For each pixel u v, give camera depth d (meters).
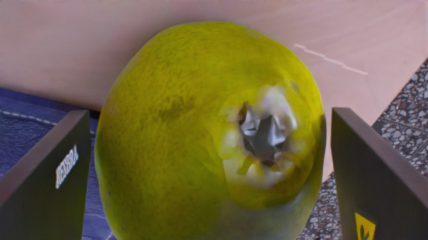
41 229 0.095
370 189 0.103
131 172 0.123
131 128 0.126
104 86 0.180
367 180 0.106
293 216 0.121
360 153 0.111
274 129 0.116
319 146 0.127
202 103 0.116
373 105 0.194
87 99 0.183
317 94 0.133
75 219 0.121
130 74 0.135
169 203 0.117
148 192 0.120
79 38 0.165
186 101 0.119
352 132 0.117
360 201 0.111
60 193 0.109
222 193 0.112
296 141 0.119
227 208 0.113
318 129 0.127
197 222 0.116
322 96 0.189
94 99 0.184
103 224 0.230
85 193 0.132
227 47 0.125
